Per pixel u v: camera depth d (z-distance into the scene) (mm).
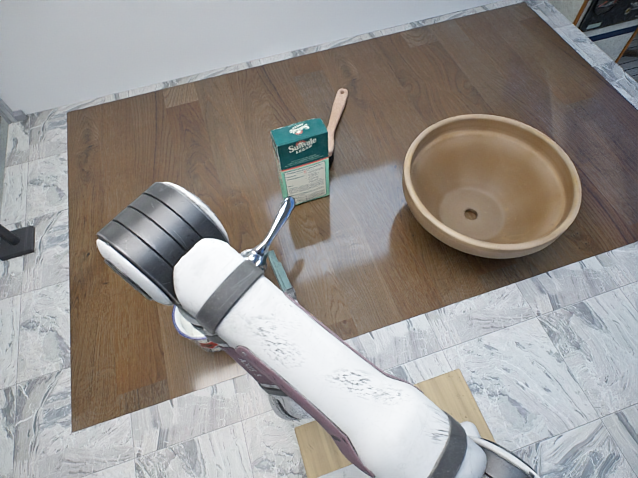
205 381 652
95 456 606
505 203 781
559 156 697
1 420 636
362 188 833
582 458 581
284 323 266
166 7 885
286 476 584
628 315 682
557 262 733
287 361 260
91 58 923
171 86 1015
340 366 266
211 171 870
